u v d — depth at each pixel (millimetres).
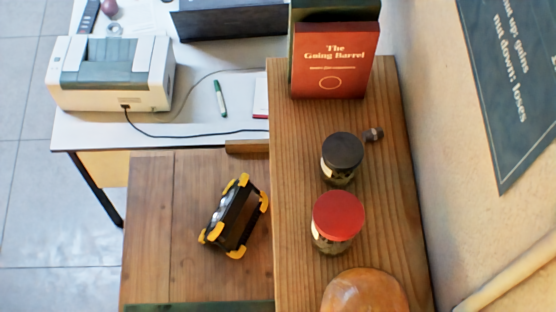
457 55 793
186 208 1470
